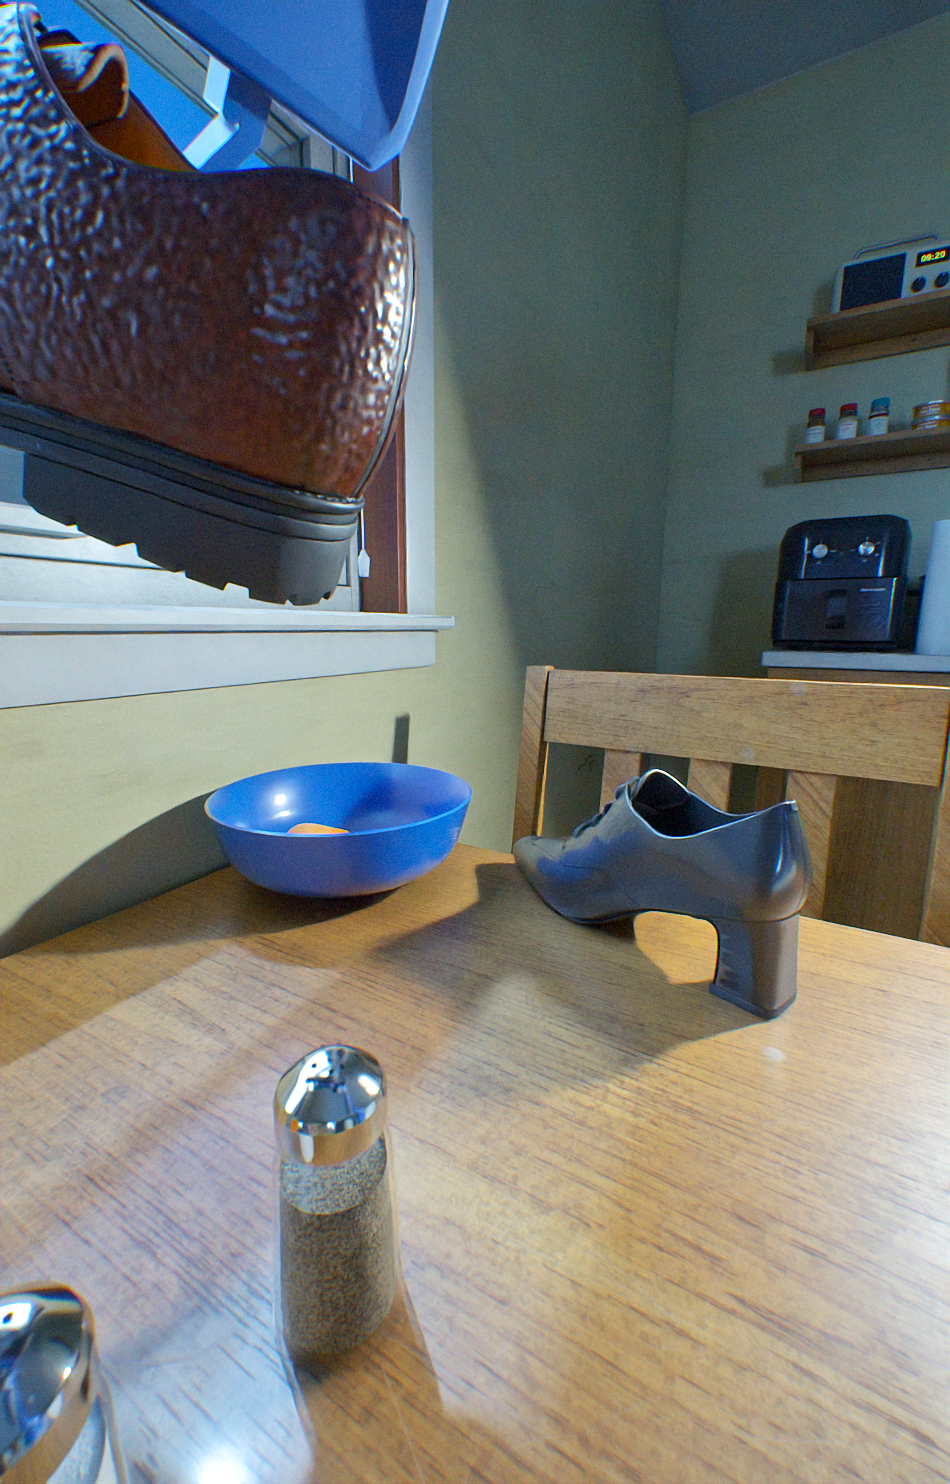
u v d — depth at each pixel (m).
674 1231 0.215
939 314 1.453
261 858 0.418
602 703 0.651
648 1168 0.240
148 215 0.146
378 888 0.438
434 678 0.848
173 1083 0.283
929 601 1.280
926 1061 0.300
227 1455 0.157
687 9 1.439
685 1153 0.247
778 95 1.629
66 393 0.163
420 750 0.834
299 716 0.629
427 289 0.732
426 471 0.765
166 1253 0.207
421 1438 0.160
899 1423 0.164
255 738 0.582
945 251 1.431
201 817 0.538
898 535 1.320
